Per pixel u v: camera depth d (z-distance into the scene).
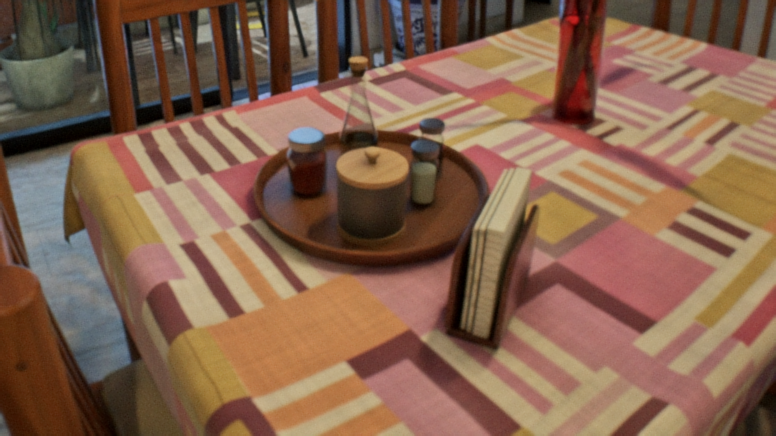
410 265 0.758
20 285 0.401
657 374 0.510
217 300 0.729
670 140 0.960
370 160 0.803
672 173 0.862
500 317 0.577
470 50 1.501
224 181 1.012
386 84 1.352
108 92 1.384
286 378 0.597
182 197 0.972
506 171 0.684
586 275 0.683
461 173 0.939
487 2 3.859
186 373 0.622
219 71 1.476
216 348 0.643
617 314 0.607
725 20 3.642
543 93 1.218
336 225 0.842
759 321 0.525
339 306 0.699
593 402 0.499
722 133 0.948
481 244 0.584
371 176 0.777
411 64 1.440
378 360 0.607
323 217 0.866
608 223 0.775
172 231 0.882
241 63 3.747
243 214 0.913
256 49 3.978
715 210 0.748
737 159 0.860
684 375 0.493
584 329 0.597
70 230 1.175
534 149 1.005
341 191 0.801
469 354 0.596
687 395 0.465
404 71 1.414
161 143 1.164
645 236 0.731
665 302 0.606
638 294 0.630
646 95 1.144
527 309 0.646
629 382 0.511
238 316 0.698
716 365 0.488
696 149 0.915
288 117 1.233
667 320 0.578
